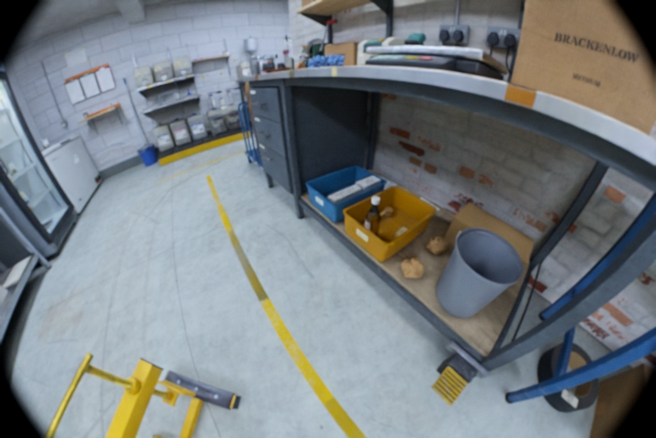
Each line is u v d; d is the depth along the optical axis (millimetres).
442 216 1084
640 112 122
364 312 860
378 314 848
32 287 751
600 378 376
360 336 774
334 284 983
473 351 538
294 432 492
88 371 212
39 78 1028
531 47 243
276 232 1286
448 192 1147
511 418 421
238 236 1262
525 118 249
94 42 1329
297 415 539
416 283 762
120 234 1280
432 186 1231
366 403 567
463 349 562
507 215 882
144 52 1842
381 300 902
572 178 552
